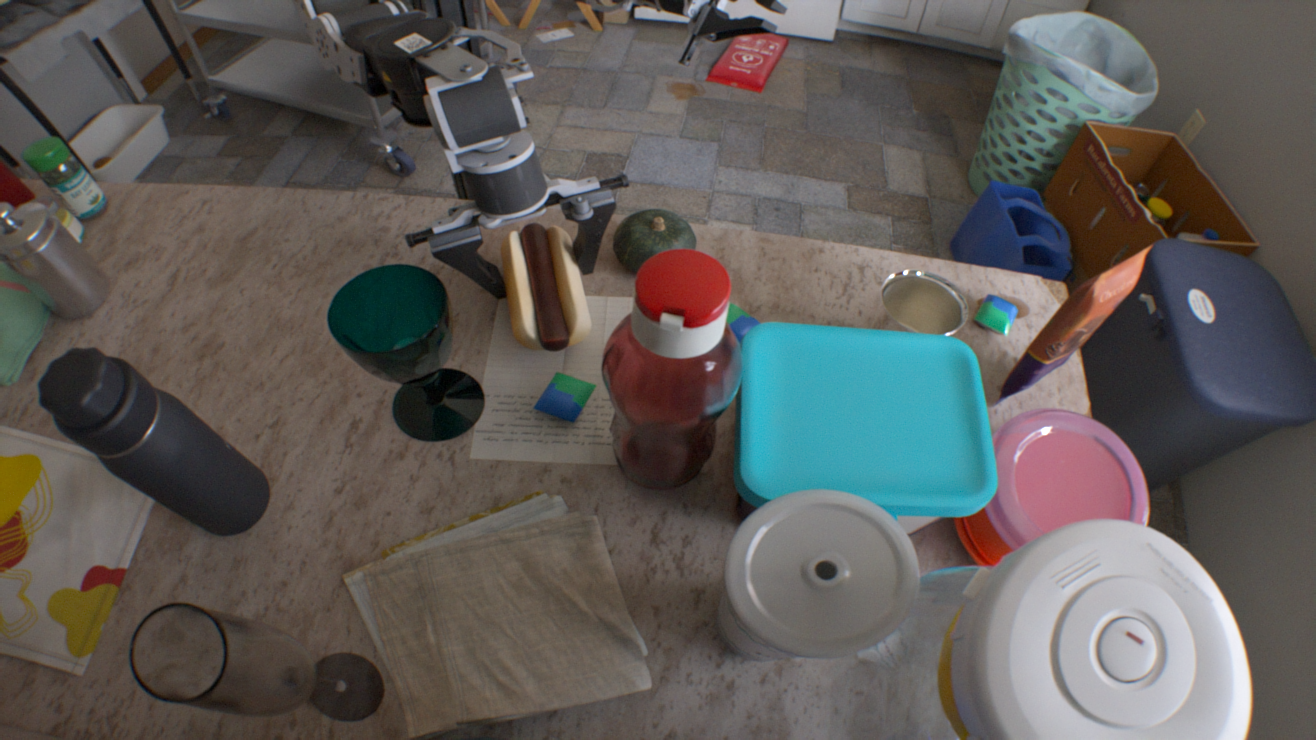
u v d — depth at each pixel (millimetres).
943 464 437
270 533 504
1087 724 225
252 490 490
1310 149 1176
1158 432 1128
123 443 357
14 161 1823
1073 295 452
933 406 461
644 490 536
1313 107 1179
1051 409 581
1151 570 262
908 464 437
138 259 664
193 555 489
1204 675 233
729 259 667
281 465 537
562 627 463
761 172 2059
